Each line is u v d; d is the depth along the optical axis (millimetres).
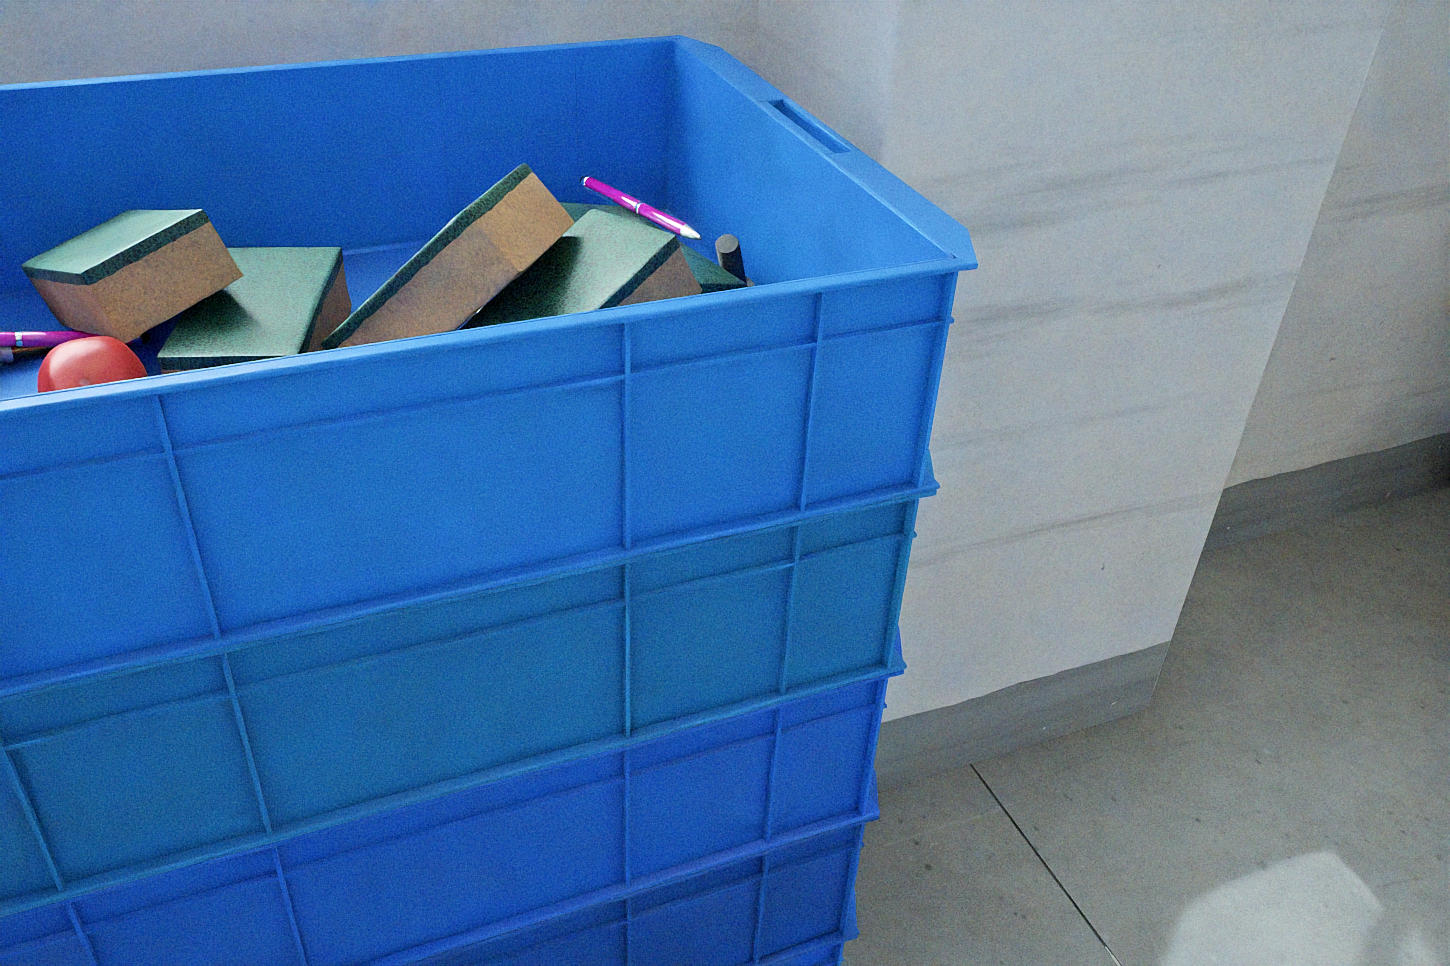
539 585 637
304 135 855
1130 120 1027
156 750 601
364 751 654
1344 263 1603
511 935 779
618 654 687
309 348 721
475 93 884
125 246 688
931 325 634
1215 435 1310
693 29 1089
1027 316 1107
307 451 541
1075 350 1156
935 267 611
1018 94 970
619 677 698
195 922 678
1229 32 1016
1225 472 1353
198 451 516
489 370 553
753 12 1101
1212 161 1089
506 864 752
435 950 761
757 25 1109
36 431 489
